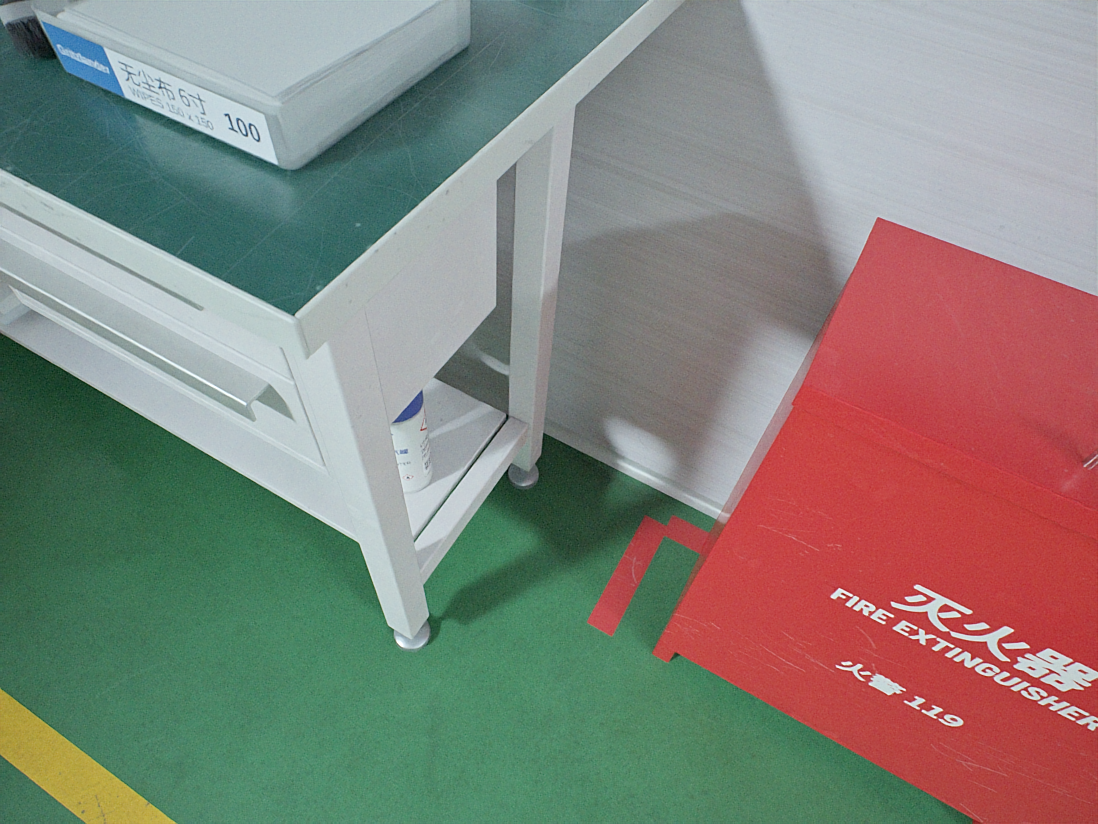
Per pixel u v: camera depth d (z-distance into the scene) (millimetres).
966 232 627
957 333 523
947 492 496
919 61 553
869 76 578
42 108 373
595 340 981
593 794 869
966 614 579
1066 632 535
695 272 809
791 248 725
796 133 640
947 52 540
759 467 580
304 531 1052
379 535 670
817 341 640
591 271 891
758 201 707
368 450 564
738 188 708
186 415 945
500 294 1014
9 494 1057
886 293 544
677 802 870
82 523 1037
